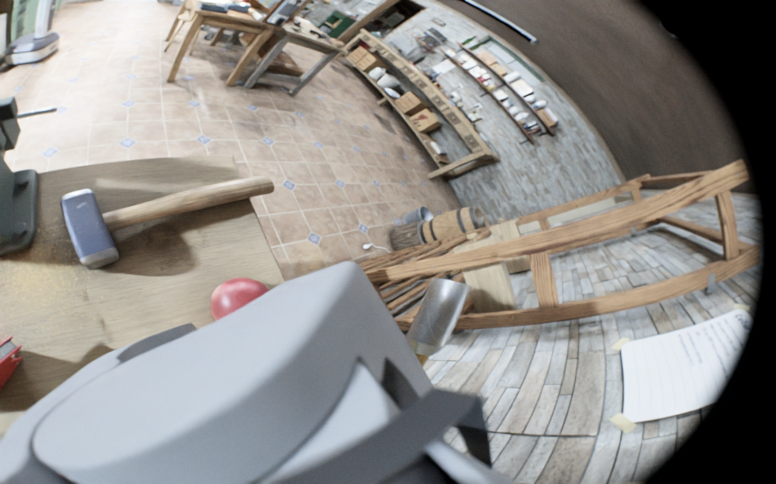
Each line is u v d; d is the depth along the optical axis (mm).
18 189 159
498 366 334
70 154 862
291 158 1655
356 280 54
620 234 511
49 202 191
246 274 300
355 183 1930
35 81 691
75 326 174
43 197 187
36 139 741
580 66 686
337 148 1989
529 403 194
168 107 1259
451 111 2238
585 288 415
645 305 175
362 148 2208
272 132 1654
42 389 118
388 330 54
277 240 1372
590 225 273
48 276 173
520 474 76
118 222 213
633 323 184
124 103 1090
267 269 318
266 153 1552
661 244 278
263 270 314
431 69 2316
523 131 2073
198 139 1311
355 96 2723
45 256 176
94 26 963
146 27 1332
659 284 153
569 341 278
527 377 257
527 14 566
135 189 256
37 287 161
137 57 1208
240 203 329
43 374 128
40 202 183
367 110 2699
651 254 294
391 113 3121
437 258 554
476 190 2891
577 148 1647
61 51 786
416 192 2456
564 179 1924
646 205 167
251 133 1546
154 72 1265
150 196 265
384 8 2449
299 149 1733
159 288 240
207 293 267
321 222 1587
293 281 70
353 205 1816
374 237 1814
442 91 2414
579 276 500
